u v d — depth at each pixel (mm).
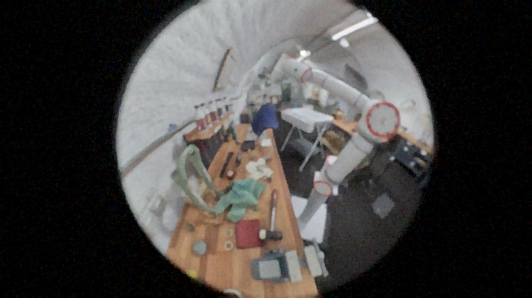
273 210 462
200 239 293
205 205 351
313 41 2053
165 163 378
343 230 833
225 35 492
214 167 773
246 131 1439
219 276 169
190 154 334
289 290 144
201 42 346
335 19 925
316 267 164
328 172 445
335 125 1789
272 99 7005
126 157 138
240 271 207
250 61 1667
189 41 265
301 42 2170
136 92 140
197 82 539
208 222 370
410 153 1226
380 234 605
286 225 408
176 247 211
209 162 626
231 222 408
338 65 2967
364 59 1770
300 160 2122
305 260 219
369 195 1169
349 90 351
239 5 308
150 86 195
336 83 377
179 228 302
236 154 946
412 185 973
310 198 785
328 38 1721
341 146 1913
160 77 226
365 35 1016
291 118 1738
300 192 1436
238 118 2654
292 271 163
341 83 368
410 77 892
